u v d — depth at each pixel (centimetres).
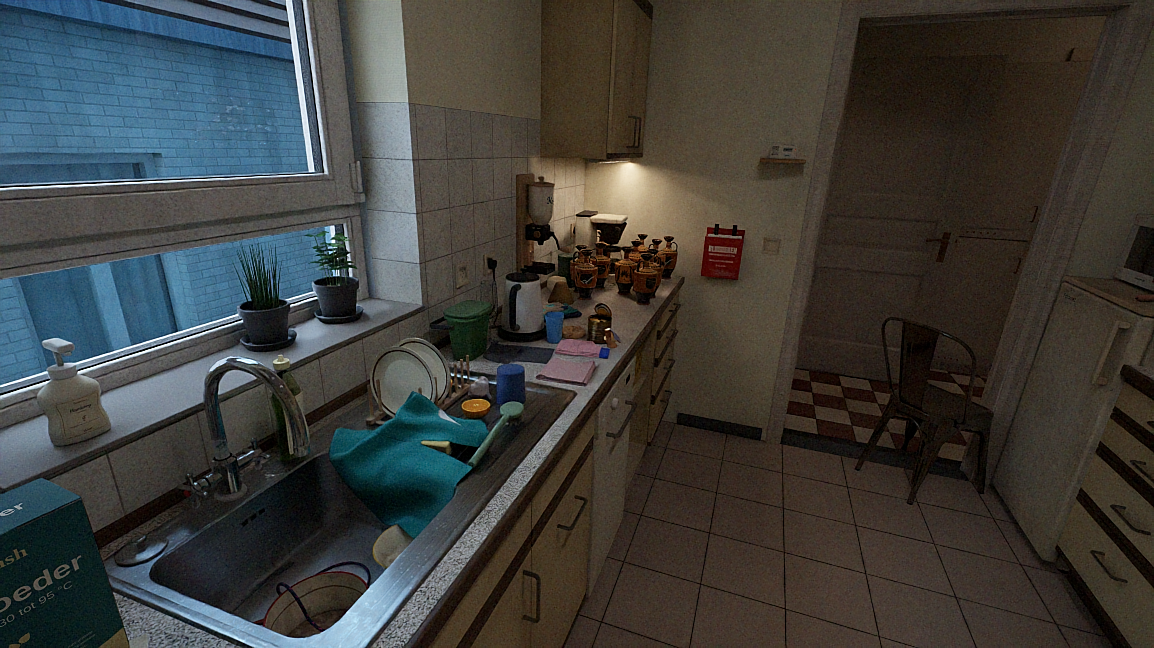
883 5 222.8
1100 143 213.0
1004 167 354.8
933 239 340.0
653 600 192.4
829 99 239.2
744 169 261.3
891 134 336.1
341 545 113.5
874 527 233.9
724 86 253.4
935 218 341.3
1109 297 194.7
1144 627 160.7
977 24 362.3
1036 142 345.4
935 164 333.0
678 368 305.2
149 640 72.6
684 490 254.4
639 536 223.6
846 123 343.2
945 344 398.5
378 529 118.1
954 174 331.0
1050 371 224.1
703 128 262.1
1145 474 163.0
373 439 114.4
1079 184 218.7
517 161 211.6
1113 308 191.4
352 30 144.4
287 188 133.8
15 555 57.6
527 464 114.3
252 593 99.4
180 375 111.4
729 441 298.4
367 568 106.9
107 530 88.5
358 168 153.3
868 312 371.9
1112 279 219.3
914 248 351.0
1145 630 160.2
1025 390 241.3
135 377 108.9
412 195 153.8
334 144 146.0
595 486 164.4
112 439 87.8
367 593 80.6
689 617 186.0
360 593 94.6
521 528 111.0
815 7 232.1
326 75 140.3
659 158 273.6
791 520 236.4
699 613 187.7
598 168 286.0
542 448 120.5
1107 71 207.1
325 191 145.3
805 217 256.8
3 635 57.9
